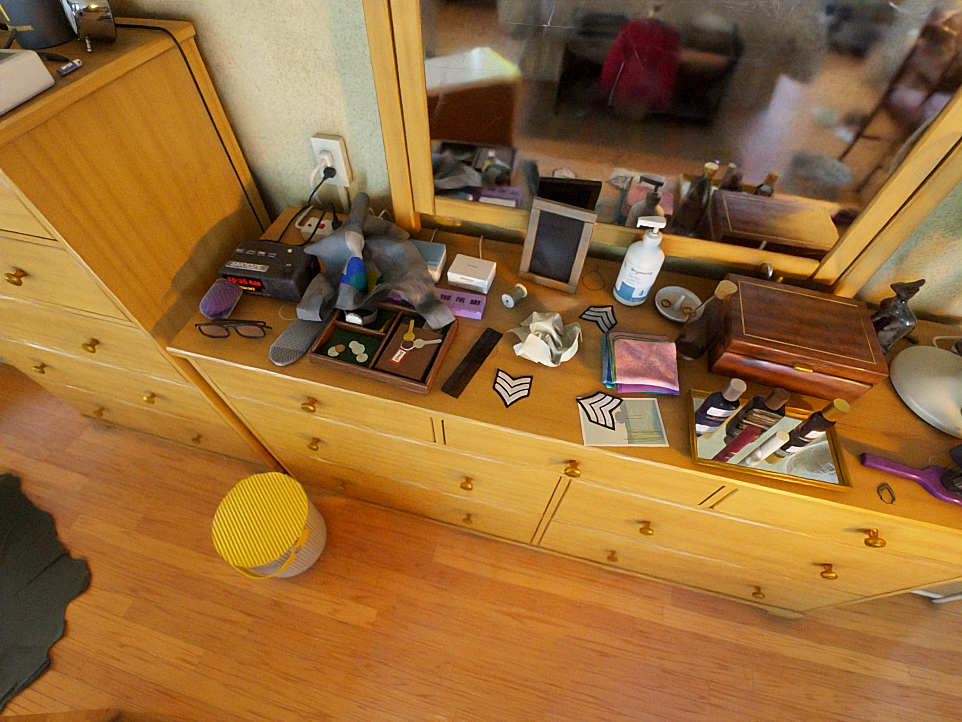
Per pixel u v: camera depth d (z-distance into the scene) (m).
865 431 0.754
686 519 0.894
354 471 1.194
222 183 0.991
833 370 0.732
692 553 1.053
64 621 1.244
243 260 0.896
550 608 1.302
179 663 1.198
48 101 0.613
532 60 0.696
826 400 0.791
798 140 0.688
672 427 0.754
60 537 1.390
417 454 0.976
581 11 0.629
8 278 0.790
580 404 0.776
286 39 0.831
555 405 0.777
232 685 1.172
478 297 0.899
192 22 0.845
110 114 0.716
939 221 0.790
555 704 1.163
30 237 0.709
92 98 0.682
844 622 1.281
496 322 0.891
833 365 0.723
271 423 1.059
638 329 0.886
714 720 1.142
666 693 1.178
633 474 0.791
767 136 0.695
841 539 0.798
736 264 0.887
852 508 0.675
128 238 0.798
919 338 0.885
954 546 0.714
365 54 0.819
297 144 1.015
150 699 1.146
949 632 1.261
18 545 1.365
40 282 0.826
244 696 1.158
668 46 0.635
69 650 1.205
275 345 0.835
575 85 0.710
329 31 0.801
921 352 0.829
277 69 0.883
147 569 1.341
